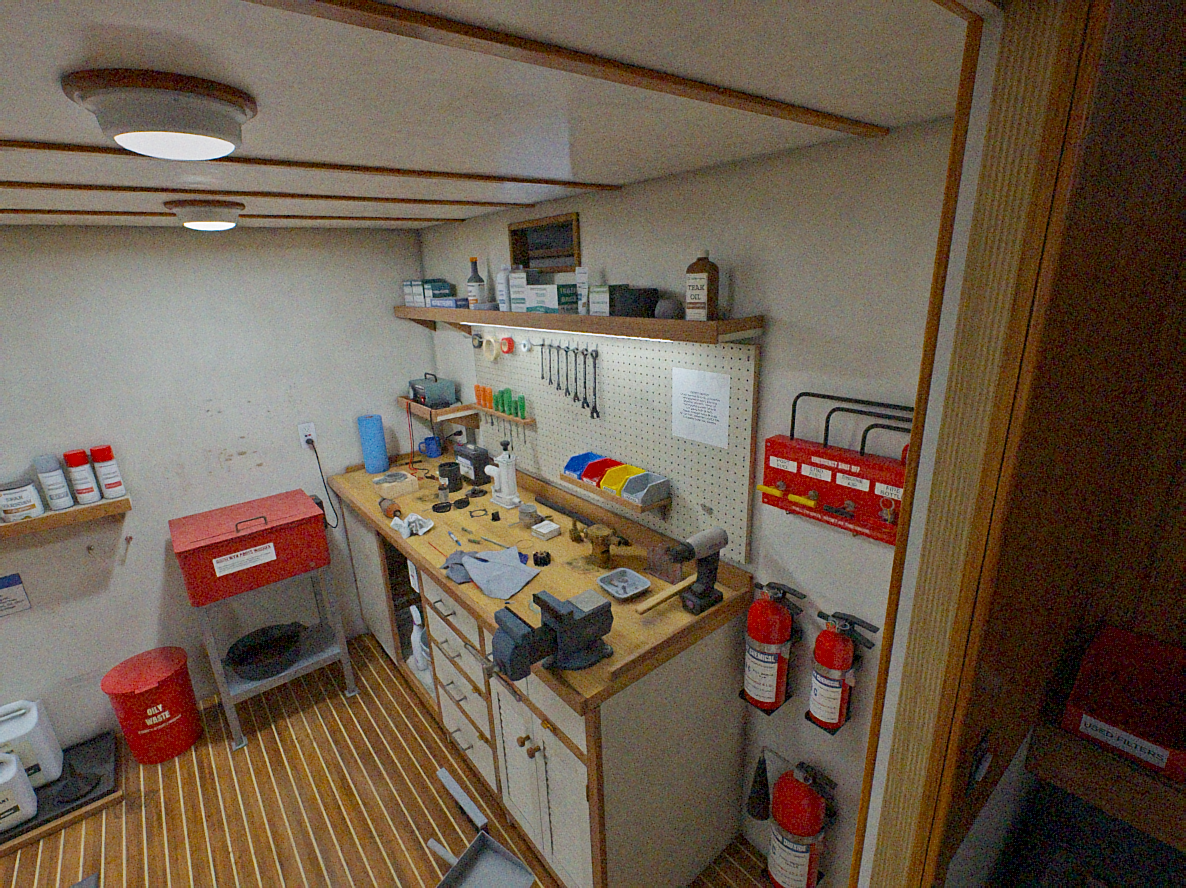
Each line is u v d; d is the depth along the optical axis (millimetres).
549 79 704
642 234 1600
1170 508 873
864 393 1205
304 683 2635
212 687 2576
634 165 1312
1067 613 856
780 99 835
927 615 533
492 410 2395
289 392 2518
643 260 1619
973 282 445
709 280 1349
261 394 2450
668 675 1400
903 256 1087
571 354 1947
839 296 1201
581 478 1853
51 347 2004
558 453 2150
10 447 1993
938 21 582
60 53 565
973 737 560
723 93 768
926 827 583
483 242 2281
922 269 1066
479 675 1761
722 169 1353
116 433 2168
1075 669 993
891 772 600
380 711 2443
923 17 571
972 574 494
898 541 539
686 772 1553
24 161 1009
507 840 1861
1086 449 675
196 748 2290
